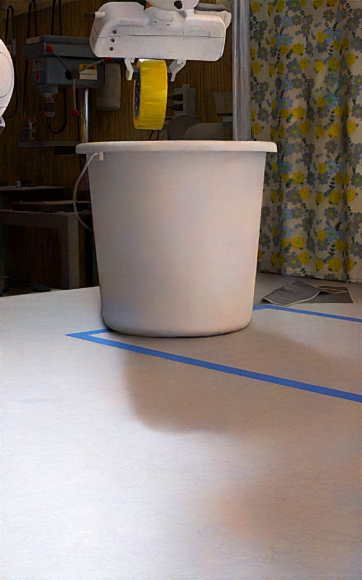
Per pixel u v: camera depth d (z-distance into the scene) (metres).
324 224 2.012
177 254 1.326
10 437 0.871
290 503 0.697
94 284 4.255
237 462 0.798
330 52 1.953
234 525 0.656
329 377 1.109
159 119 1.412
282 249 2.095
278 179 2.099
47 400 1.010
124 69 3.981
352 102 1.905
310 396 1.021
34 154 4.553
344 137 1.941
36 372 1.145
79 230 4.331
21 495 0.716
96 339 1.357
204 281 1.341
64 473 0.770
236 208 1.344
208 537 0.634
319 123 1.993
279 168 2.090
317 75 1.982
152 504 0.699
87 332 1.412
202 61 3.622
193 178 1.305
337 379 1.098
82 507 0.692
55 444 0.851
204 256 1.333
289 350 1.270
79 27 4.193
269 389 1.055
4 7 4.494
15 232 4.746
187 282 1.336
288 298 1.719
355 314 1.561
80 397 1.024
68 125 4.321
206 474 0.768
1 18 4.686
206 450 0.833
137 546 0.619
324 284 1.940
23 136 3.781
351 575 0.566
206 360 1.212
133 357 1.233
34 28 4.466
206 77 3.615
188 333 1.355
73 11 4.217
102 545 0.620
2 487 0.733
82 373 1.140
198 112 3.669
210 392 1.044
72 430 0.897
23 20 4.533
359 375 1.117
